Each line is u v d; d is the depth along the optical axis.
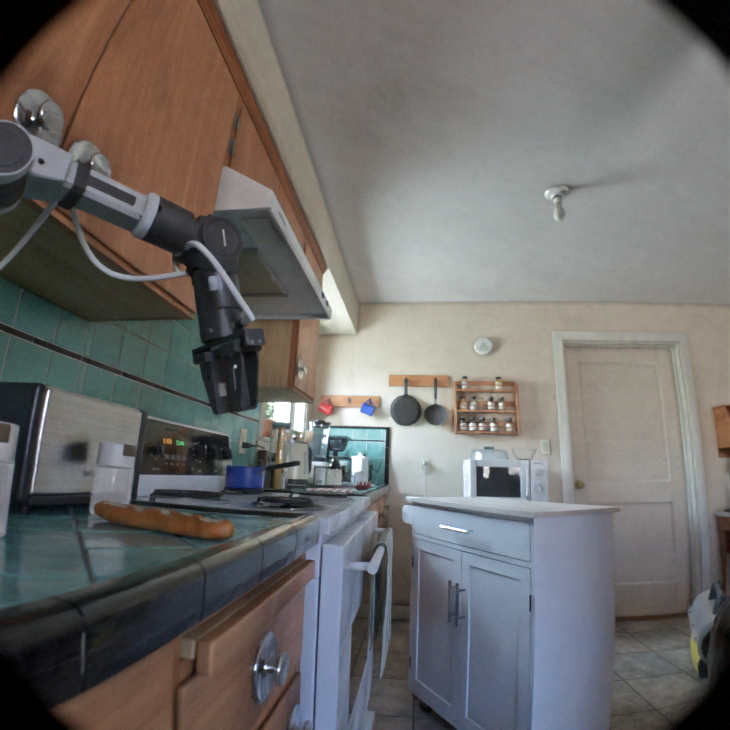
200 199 0.916
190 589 0.309
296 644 0.662
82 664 0.190
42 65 0.451
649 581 2.693
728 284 2.702
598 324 3.117
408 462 3.008
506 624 1.233
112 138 0.617
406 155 1.773
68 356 0.893
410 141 1.691
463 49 1.266
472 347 3.178
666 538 2.754
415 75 1.378
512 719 1.127
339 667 0.728
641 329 3.069
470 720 1.276
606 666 1.225
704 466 2.760
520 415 3.008
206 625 0.381
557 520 1.250
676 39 1.097
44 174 0.368
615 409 3.033
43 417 0.541
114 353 1.050
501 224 2.243
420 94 1.457
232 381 0.500
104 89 0.584
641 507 2.832
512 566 1.251
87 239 0.595
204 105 0.904
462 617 1.396
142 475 1.038
